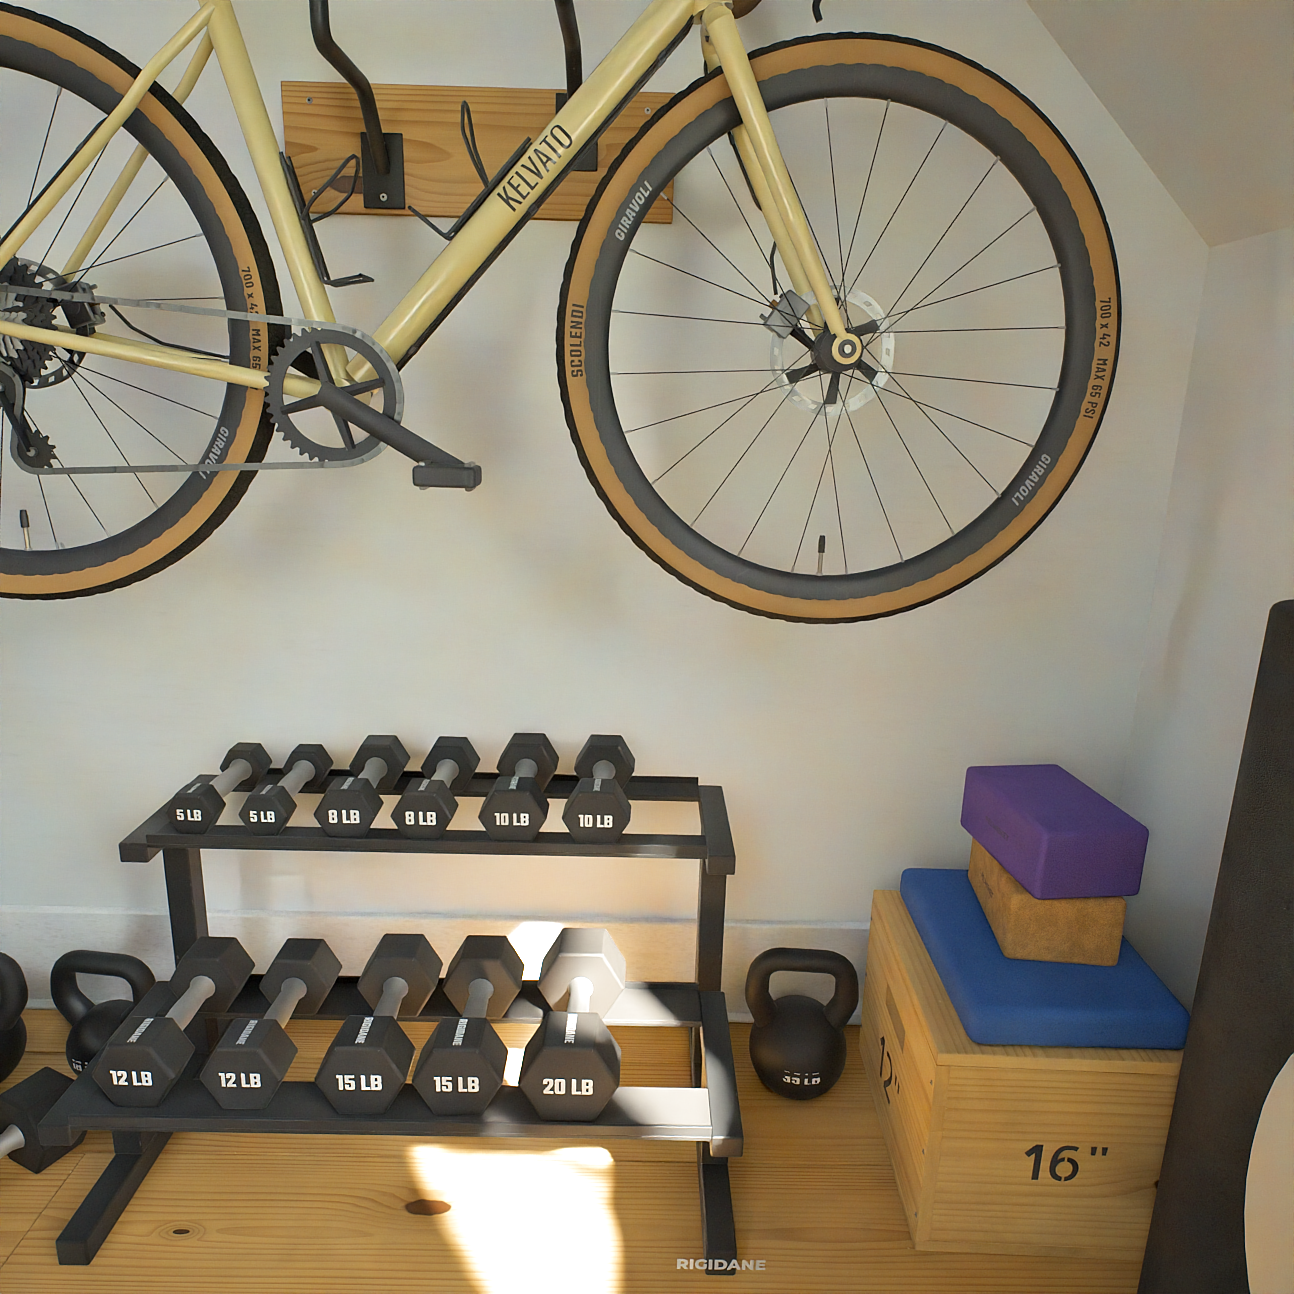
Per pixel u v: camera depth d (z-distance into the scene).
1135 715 1.590
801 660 1.568
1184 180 1.340
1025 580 1.537
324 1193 1.322
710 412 1.467
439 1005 1.390
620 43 1.081
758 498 1.501
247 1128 1.155
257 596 1.536
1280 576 1.237
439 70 1.346
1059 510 1.509
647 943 1.678
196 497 1.211
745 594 1.243
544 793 1.511
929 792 1.629
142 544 1.226
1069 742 1.607
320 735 1.596
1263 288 1.285
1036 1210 1.235
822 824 1.643
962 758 1.614
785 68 1.088
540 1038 1.173
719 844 1.362
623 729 1.597
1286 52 1.032
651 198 1.130
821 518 1.509
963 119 1.110
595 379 1.178
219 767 1.610
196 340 1.436
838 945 1.681
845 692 1.583
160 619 1.544
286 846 1.321
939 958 1.319
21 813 1.629
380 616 1.545
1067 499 1.504
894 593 1.247
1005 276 1.420
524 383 1.455
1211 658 1.382
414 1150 1.401
